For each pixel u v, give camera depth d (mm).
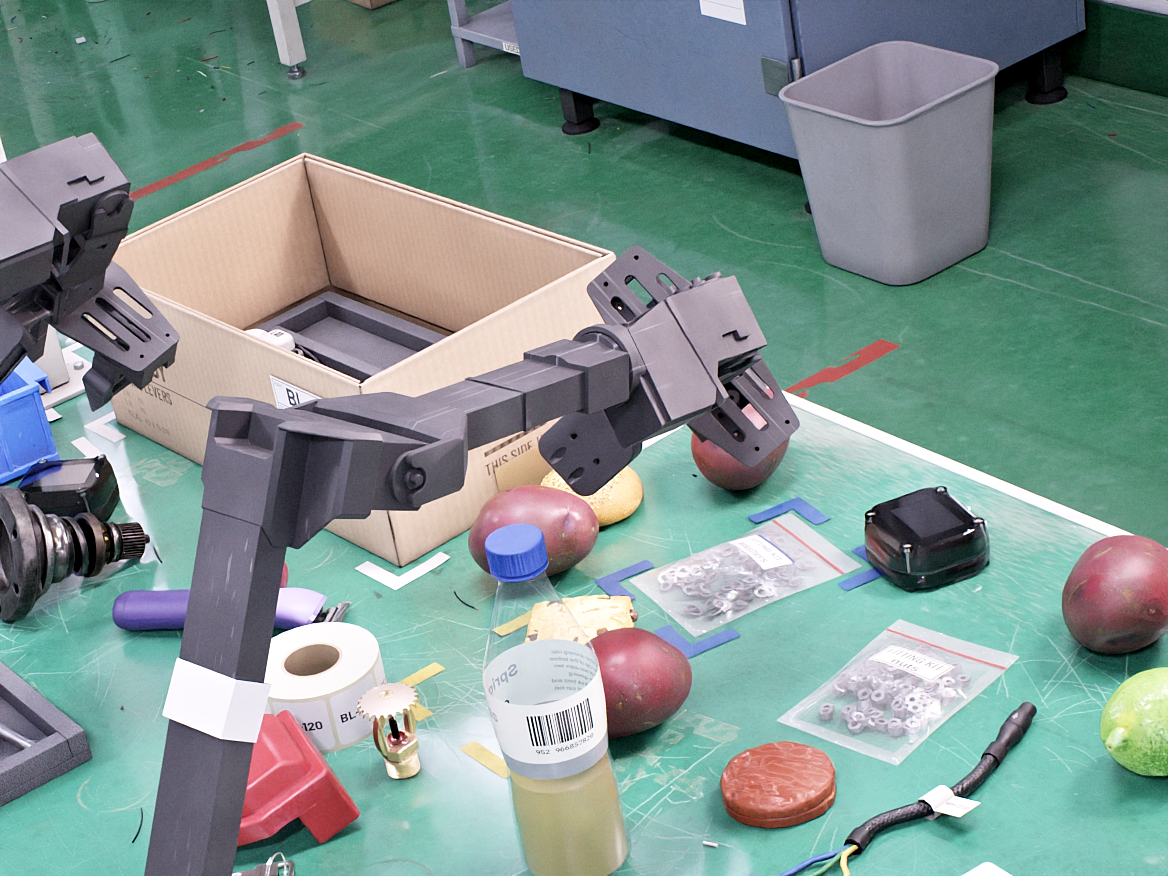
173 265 2167
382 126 4875
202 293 2193
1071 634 1641
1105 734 1488
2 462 2130
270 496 1220
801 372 3701
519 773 1498
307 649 1739
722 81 4124
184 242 2166
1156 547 1591
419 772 1664
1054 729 1562
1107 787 1504
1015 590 1696
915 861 1484
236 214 2188
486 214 2025
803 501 1846
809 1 3932
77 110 5318
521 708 1464
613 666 1607
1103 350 3571
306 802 1601
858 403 3590
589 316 1915
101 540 1941
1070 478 3308
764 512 1845
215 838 1250
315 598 1828
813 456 1899
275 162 4834
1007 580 1708
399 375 1830
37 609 1949
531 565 1436
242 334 1927
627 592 1793
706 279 1474
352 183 2160
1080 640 1598
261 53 5378
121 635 1890
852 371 3670
